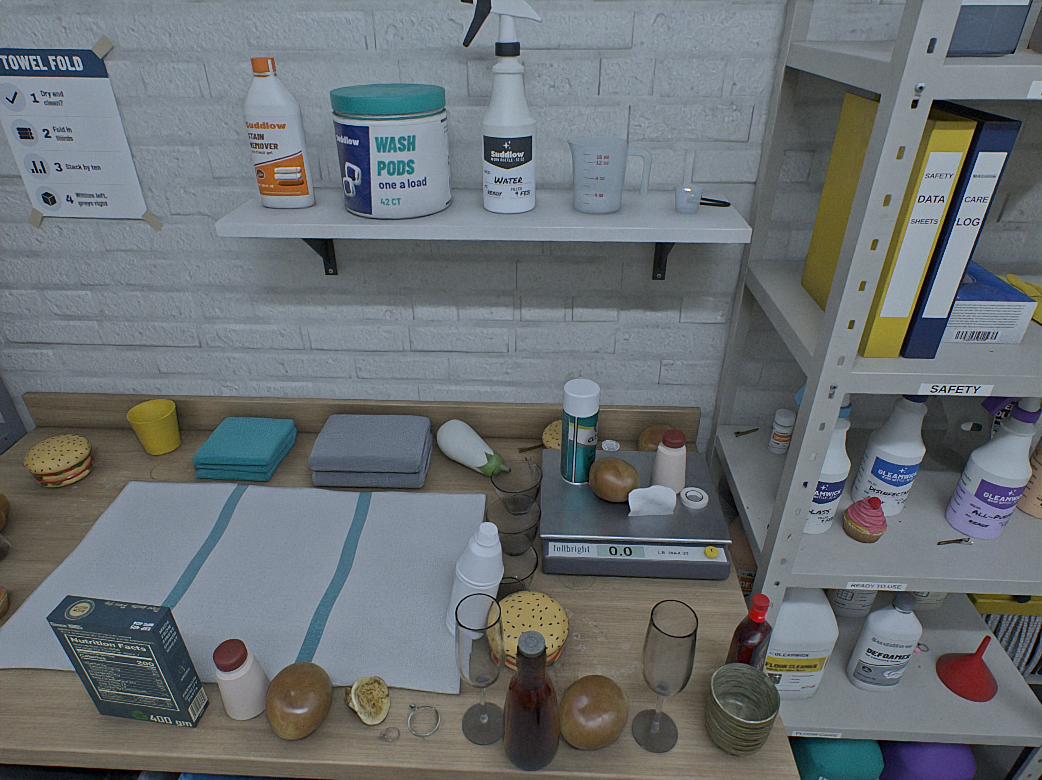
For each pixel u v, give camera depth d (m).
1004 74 0.647
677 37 1.020
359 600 1.018
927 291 0.808
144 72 1.082
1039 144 1.076
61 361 1.392
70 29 1.056
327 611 1.000
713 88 1.053
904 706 1.251
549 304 1.262
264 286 1.277
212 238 1.231
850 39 1.009
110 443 1.385
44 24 1.054
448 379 1.364
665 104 1.073
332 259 1.227
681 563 1.027
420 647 0.943
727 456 1.271
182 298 1.296
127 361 1.381
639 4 1.001
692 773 0.793
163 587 1.042
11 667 0.919
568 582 1.052
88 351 1.374
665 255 1.139
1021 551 1.052
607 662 0.925
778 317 0.994
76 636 0.773
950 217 0.763
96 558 1.095
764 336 1.275
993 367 0.836
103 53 1.068
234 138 1.132
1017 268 1.136
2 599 0.991
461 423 1.307
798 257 1.190
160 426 1.311
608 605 1.012
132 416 1.333
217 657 0.808
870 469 1.102
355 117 0.921
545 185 1.150
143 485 1.257
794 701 1.261
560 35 1.023
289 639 0.956
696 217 0.994
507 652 0.882
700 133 1.089
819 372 0.833
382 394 1.392
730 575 1.063
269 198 1.036
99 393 1.406
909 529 1.096
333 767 0.810
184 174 1.168
